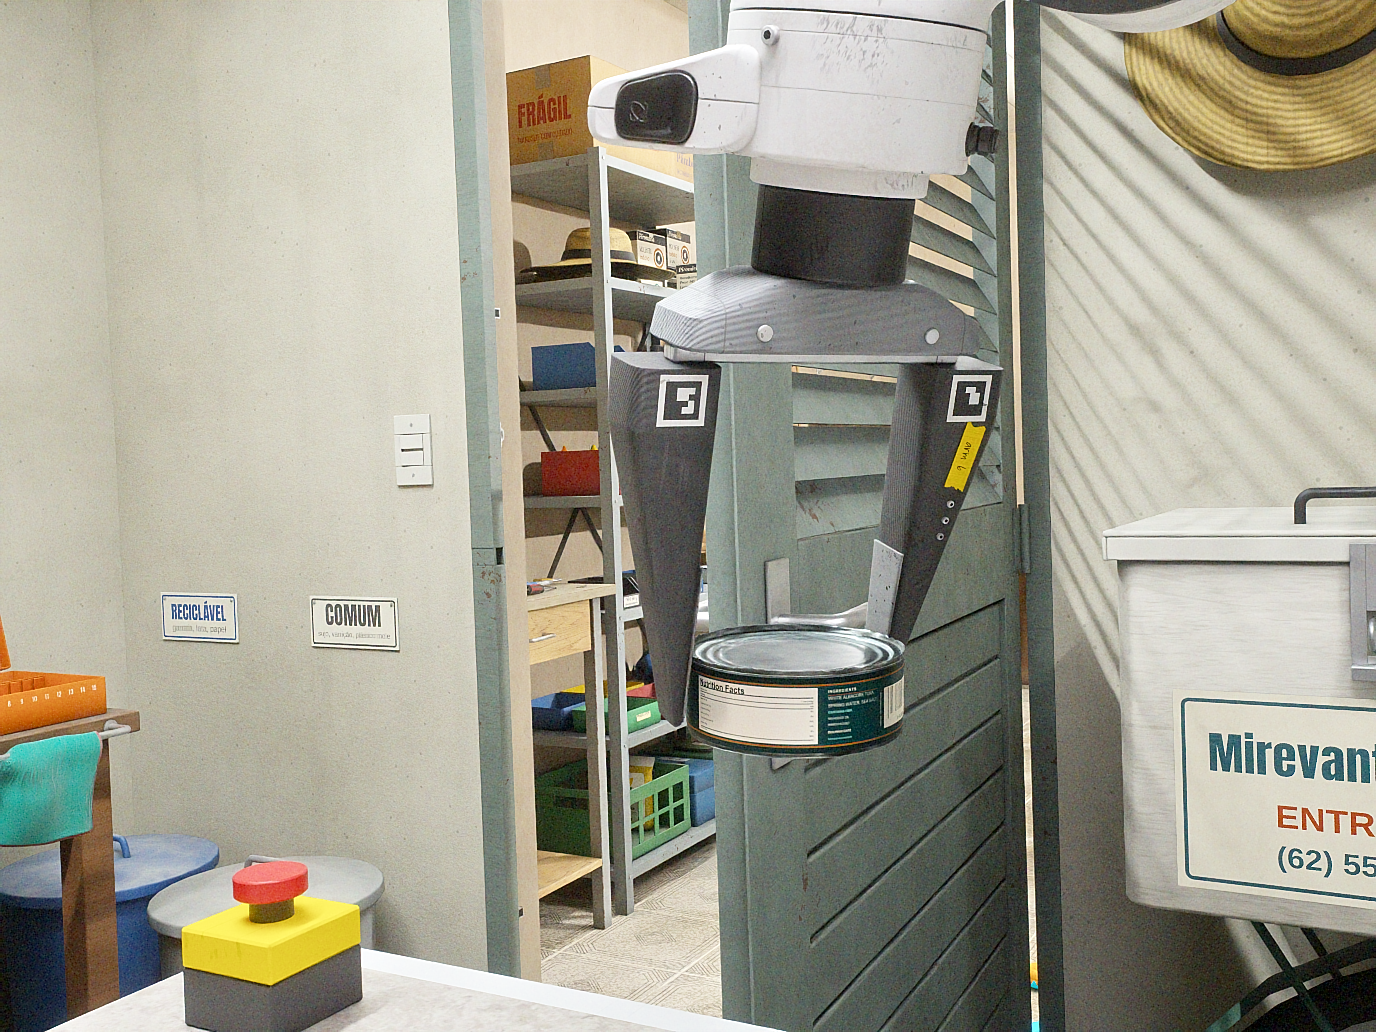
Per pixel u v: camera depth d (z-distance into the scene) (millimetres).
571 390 3474
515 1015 741
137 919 2225
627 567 4271
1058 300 1741
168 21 2489
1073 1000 1777
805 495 1163
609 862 3392
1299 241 1604
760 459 1025
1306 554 1152
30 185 2472
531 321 3831
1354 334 1581
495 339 2208
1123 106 1691
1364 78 1497
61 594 2514
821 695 480
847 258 459
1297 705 1168
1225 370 1649
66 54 2542
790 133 437
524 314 3801
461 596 2232
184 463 2530
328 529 2366
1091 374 1725
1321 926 1169
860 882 1233
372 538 2319
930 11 425
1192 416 1670
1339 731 1153
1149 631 1223
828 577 1150
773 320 460
